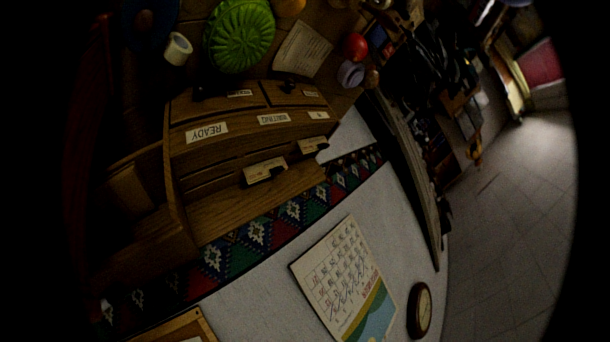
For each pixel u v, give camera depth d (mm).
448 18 1058
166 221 175
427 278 668
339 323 304
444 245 1186
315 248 370
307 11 214
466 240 1028
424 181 978
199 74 179
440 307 649
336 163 594
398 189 860
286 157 382
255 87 267
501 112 1070
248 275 262
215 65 146
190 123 161
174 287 146
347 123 820
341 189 544
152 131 148
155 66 88
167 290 131
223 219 262
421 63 560
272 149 309
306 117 327
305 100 347
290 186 398
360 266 428
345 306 337
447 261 1095
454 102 1793
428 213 794
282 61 292
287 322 254
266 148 299
